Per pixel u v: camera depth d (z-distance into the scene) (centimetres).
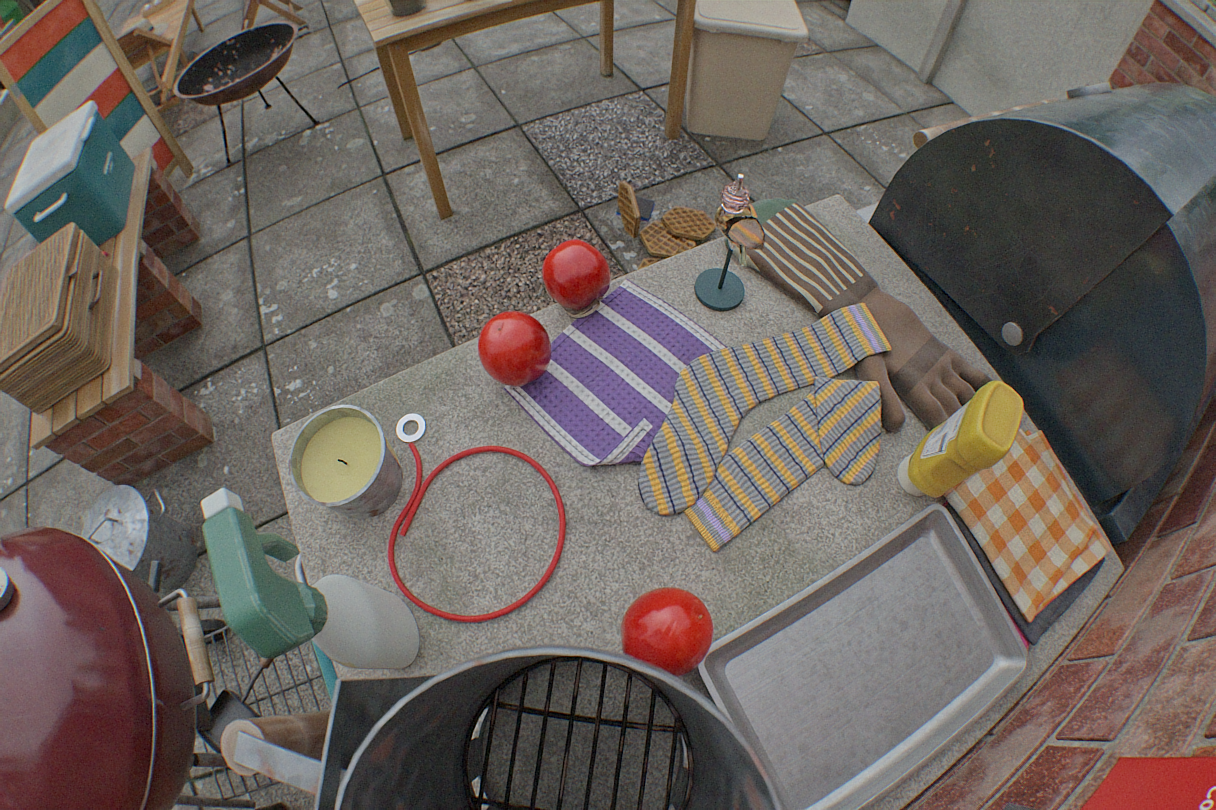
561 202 189.9
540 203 189.8
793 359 54.1
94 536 103.8
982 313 54.1
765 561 45.3
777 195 192.8
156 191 160.5
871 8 251.1
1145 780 14.5
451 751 29.5
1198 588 28.1
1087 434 46.1
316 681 116.9
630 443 48.5
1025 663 37.4
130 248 129.5
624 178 195.7
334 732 18.6
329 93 233.0
